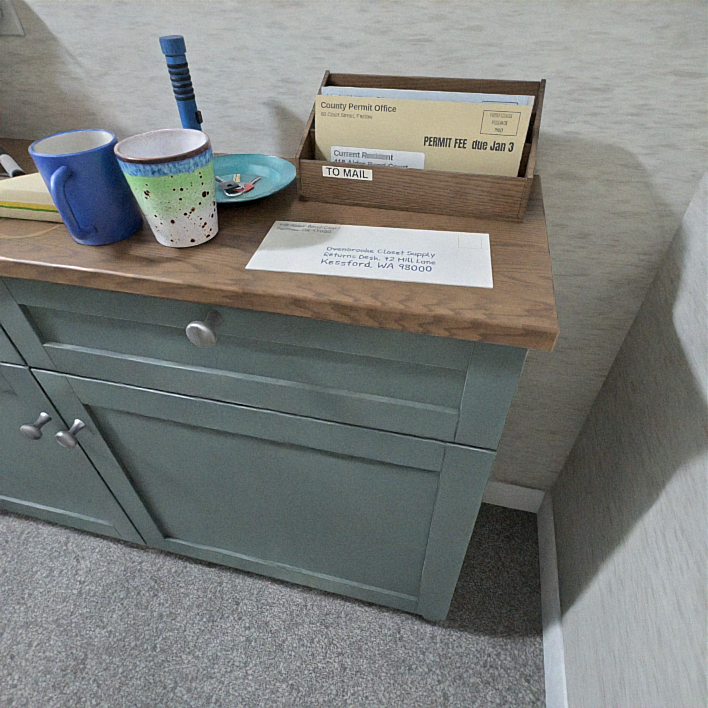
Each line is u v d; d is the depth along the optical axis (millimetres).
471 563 1061
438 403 512
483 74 589
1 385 698
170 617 988
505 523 1131
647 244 678
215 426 632
